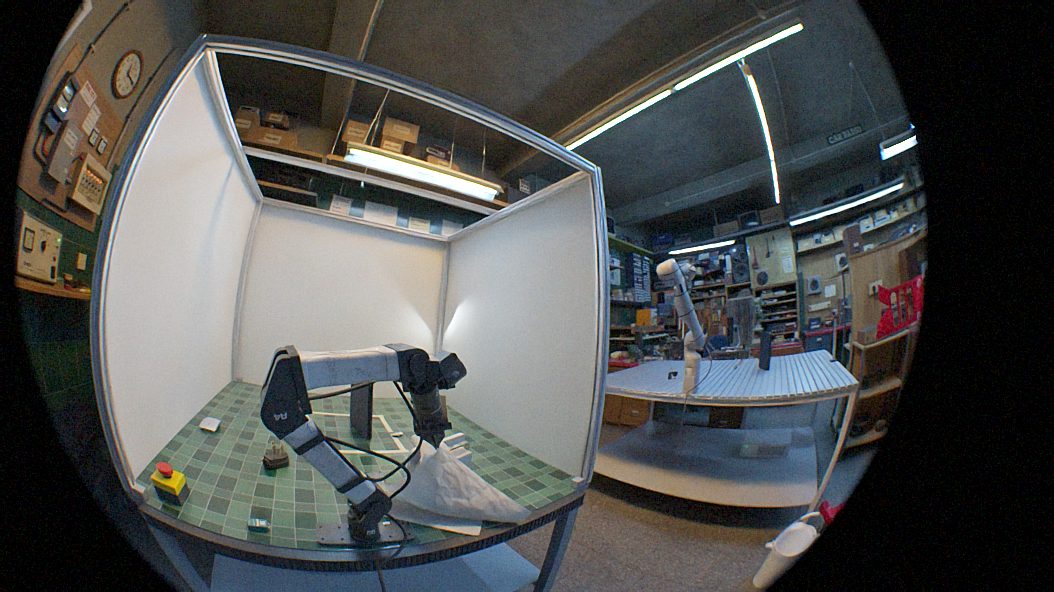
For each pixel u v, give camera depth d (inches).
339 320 53.55
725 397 31.92
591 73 69.95
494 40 63.60
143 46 19.10
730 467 31.53
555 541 19.93
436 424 19.68
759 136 69.32
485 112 25.19
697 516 25.98
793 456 18.61
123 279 9.67
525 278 42.23
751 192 110.15
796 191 88.72
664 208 131.31
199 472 10.88
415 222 99.87
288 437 11.62
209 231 27.36
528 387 36.15
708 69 44.26
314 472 20.37
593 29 54.67
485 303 50.48
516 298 43.11
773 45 31.77
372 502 13.36
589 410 25.48
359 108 92.98
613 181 131.24
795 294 84.31
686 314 42.92
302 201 77.07
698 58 44.30
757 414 62.65
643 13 45.16
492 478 25.34
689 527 23.67
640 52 57.52
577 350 30.71
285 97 82.52
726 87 56.43
